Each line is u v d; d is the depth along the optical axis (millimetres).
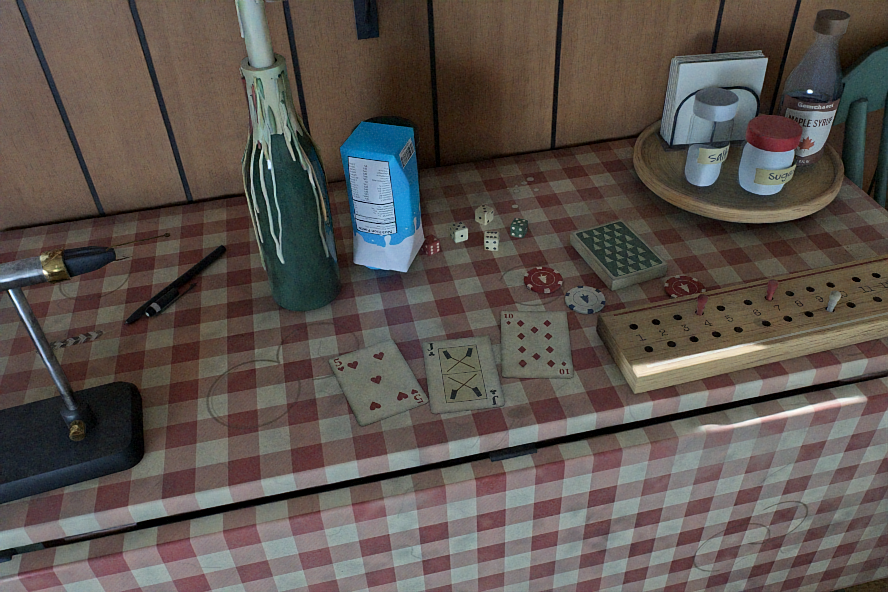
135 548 598
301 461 625
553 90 947
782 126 803
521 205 895
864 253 802
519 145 986
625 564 774
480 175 948
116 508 598
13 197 884
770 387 681
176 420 664
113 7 781
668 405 665
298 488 627
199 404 677
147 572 614
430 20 860
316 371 702
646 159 906
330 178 957
